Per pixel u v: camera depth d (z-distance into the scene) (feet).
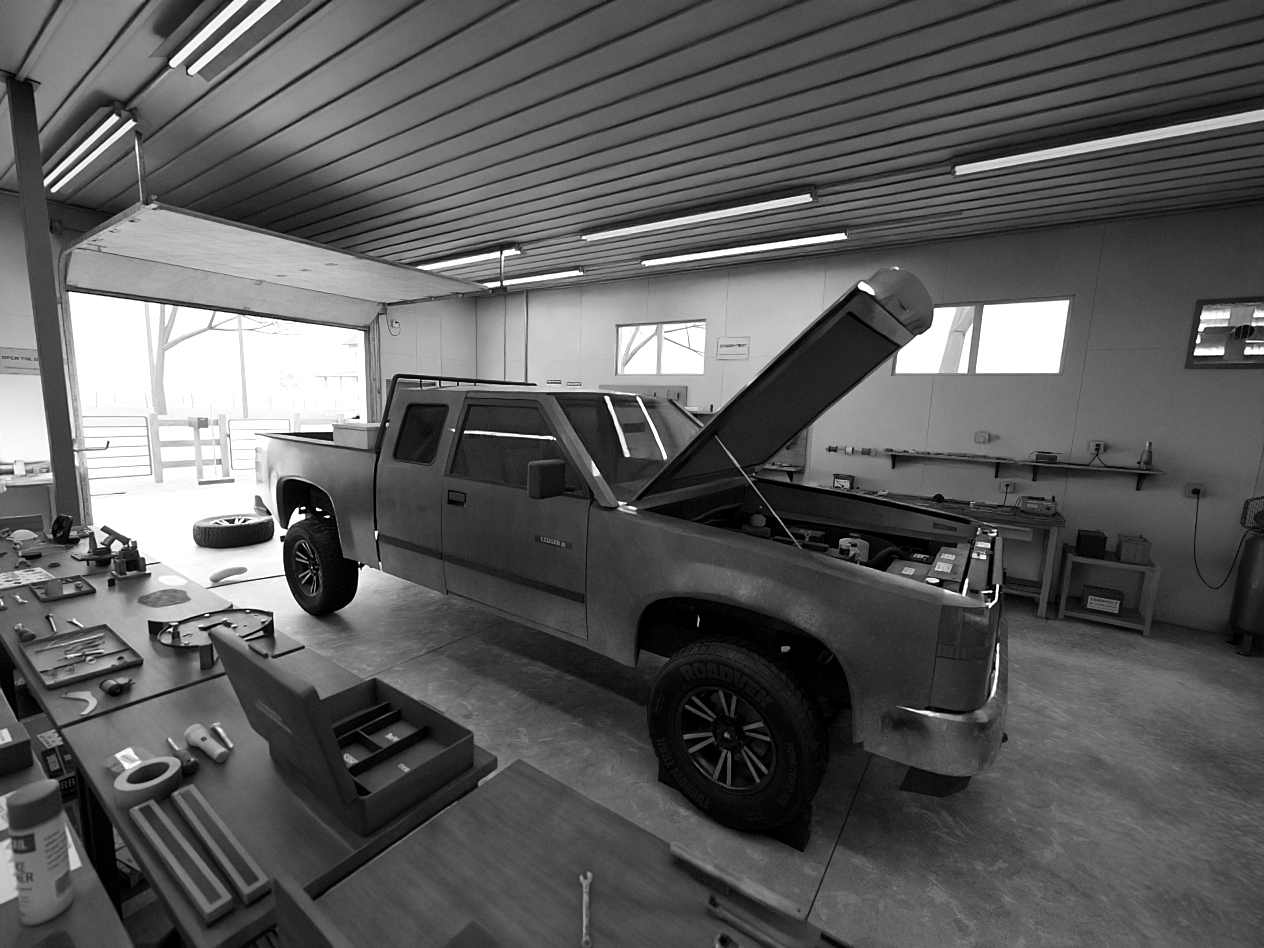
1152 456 15.820
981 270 17.721
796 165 13.137
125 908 6.169
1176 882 7.015
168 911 3.297
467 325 31.313
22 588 8.170
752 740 7.701
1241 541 13.797
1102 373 16.270
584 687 11.286
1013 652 13.685
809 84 9.882
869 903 6.561
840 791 8.472
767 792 7.203
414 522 11.389
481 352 31.797
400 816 4.008
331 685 5.768
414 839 3.644
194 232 14.874
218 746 4.569
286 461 14.531
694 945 2.995
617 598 8.459
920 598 6.087
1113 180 13.264
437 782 4.266
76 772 5.164
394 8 8.312
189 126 12.298
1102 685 12.147
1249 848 7.620
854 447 20.492
